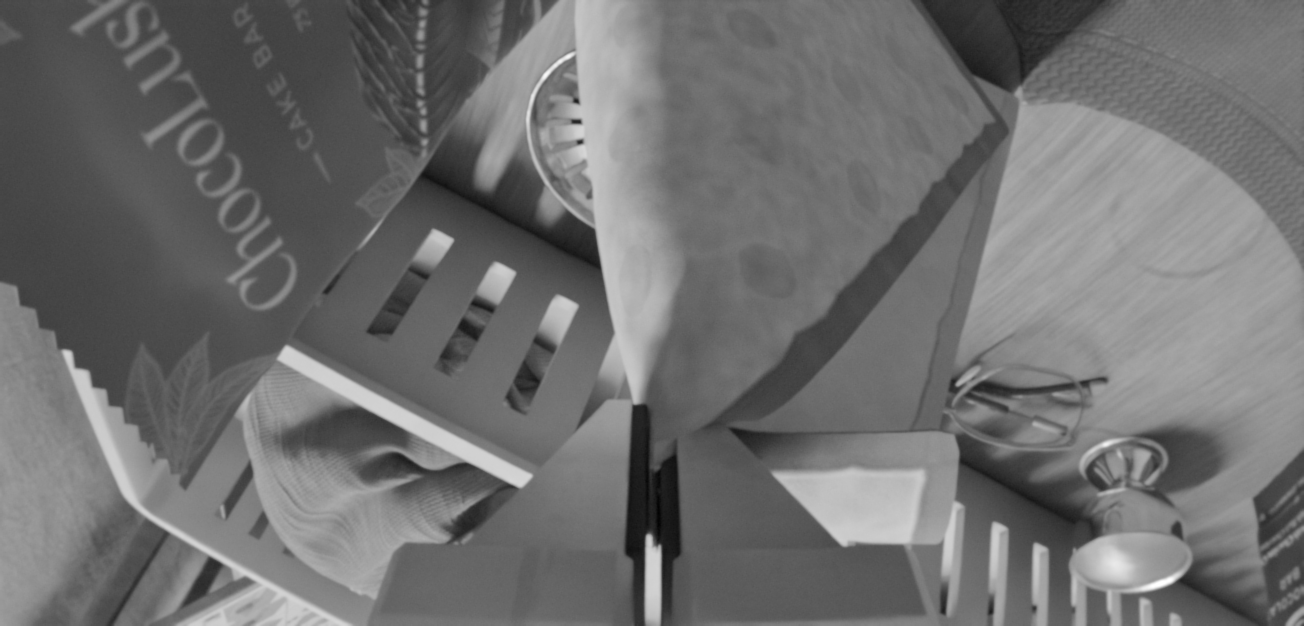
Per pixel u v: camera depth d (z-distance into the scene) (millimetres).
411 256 305
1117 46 196
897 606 62
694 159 119
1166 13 184
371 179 121
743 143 124
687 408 98
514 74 282
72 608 623
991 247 268
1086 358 288
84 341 87
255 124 98
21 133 76
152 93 85
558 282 324
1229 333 254
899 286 162
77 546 586
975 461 354
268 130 100
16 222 78
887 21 177
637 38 134
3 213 76
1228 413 280
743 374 102
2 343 373
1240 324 250
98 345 89
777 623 62
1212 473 307
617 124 130
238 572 1167
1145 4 185
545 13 170
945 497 102
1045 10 199
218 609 618
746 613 63
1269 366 257
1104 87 208
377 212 124
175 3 84
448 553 71
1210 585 366
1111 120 218
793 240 118
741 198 118
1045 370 279
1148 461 305
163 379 99
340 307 281
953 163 165
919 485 102
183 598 918
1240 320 248
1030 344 293
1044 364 298
